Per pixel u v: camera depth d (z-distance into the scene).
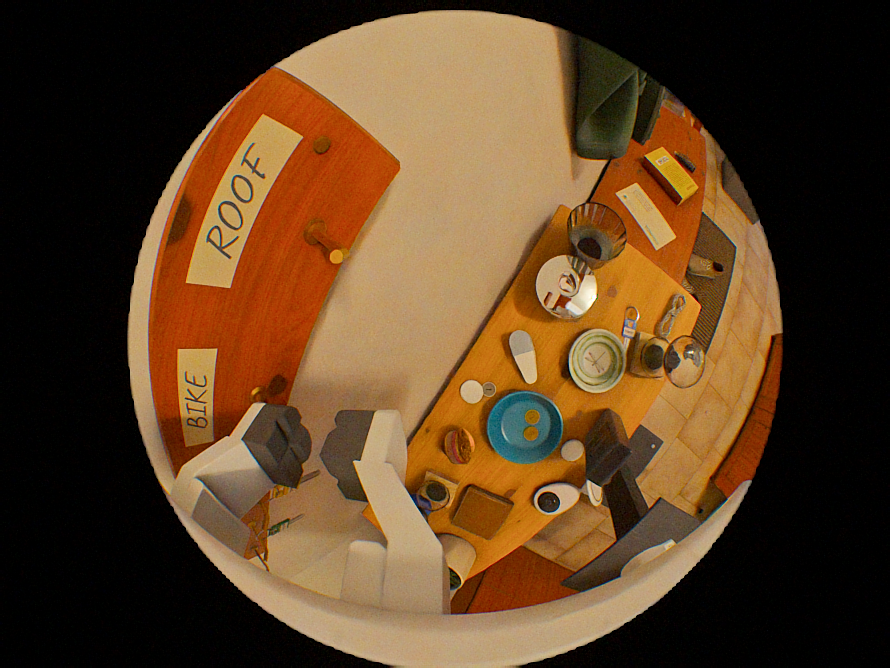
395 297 0.211
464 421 0.454
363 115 0.085
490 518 0.417
